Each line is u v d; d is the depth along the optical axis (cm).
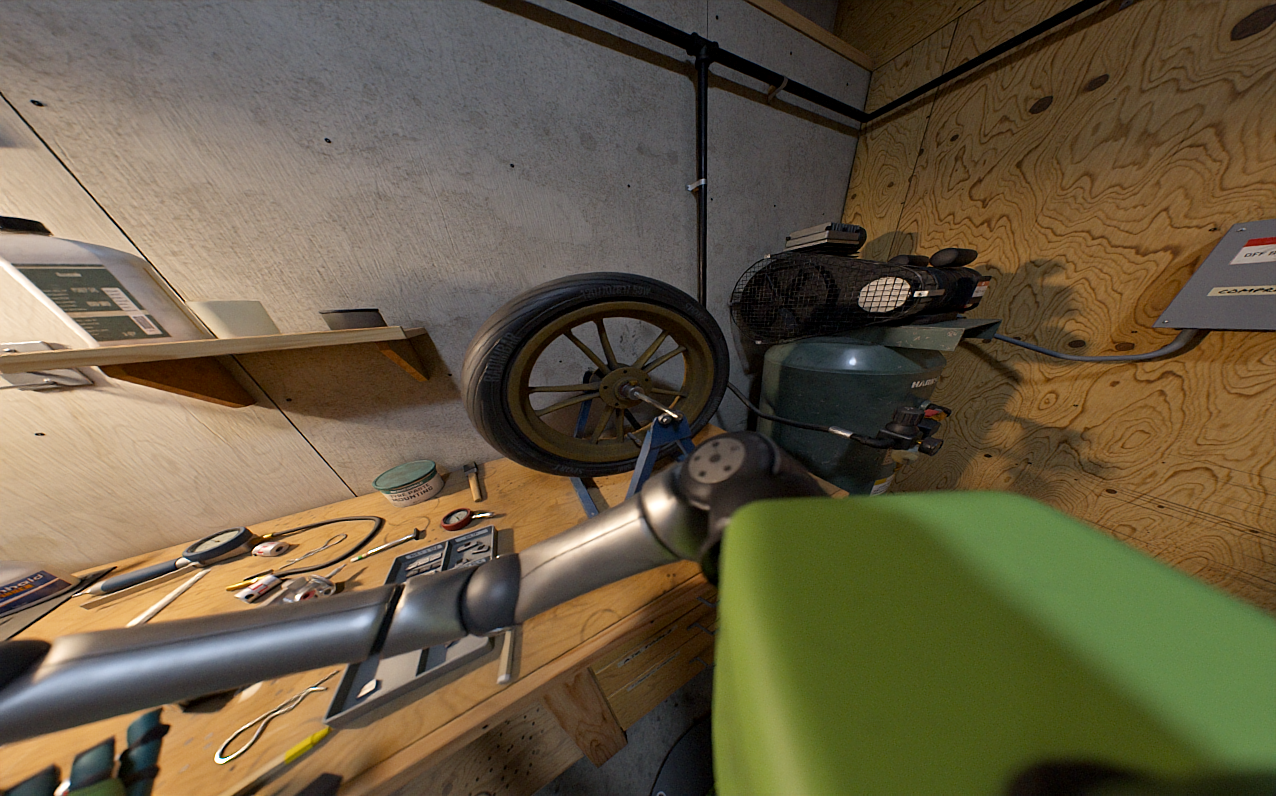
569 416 94.5
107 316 40.1
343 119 49.7
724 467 23.1
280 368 58.0
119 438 51.7
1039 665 7.6
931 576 10.1
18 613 47.1
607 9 56.9
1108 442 80.8
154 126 42.0
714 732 18.6
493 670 35.9
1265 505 65.4
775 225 104.3
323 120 48.8
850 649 8.2
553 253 73.4
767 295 92.1
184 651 20.7
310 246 53.6
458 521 59.3
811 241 86.3
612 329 89.6
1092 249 73.7
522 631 40.0
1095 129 68.5
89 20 37.1
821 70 89.0
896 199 102.9
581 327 84.6
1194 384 68.0
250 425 59.1
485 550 53.3
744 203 94.5
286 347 44.2
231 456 59.6
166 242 46.2
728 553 12.4
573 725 53.5
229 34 41.9
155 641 20.7
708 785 63.8
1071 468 88.0
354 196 53.7
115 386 49.3
